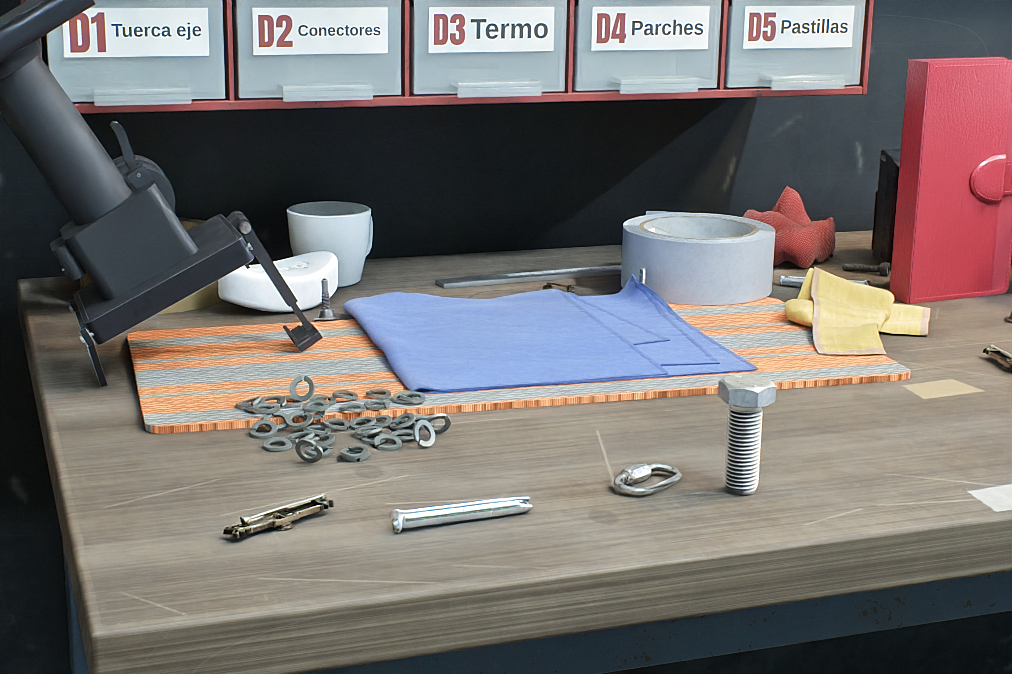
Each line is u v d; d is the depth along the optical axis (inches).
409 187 48.79
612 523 27.83
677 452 31.58
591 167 50.67
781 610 29.08
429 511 27.59
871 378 36.52
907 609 30.08
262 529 26.96
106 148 45.41
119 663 23.51
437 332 38.99
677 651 28.53
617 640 28.04
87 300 35.58
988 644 61.49
